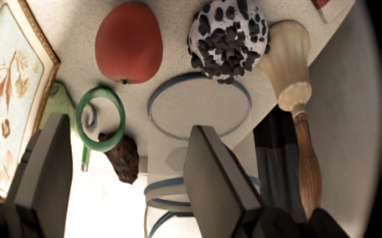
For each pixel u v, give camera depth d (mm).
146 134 377
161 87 258
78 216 389
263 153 548
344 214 362
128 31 133
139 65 142
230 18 145
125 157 344
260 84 260
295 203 487
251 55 167
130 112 314
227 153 61
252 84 260
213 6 154
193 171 71
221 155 59
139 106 301
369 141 306
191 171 73
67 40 188
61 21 166
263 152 549
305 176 146
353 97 383
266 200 500
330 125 483
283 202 509
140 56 139
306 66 173
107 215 414
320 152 519
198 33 166
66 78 240
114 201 431
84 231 380
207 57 176
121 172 354
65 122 54
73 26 175
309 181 141
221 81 200
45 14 153
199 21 158
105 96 262
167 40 203
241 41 157
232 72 188
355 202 327
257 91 273
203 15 156
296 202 487
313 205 134
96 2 158
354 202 331
